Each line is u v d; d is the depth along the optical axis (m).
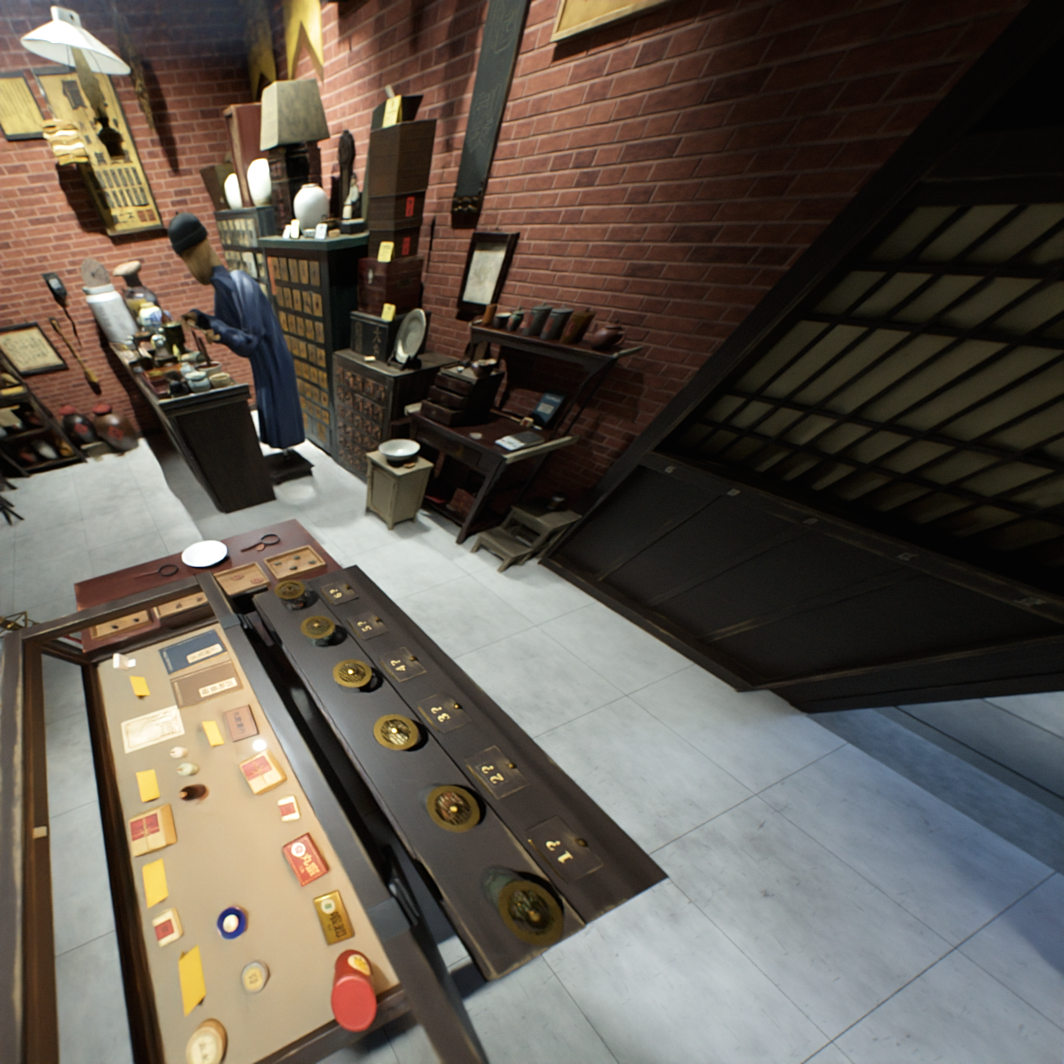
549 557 2.057
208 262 1.716
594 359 1.315
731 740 1.417
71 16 1.296
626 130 1.051
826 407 1.000
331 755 1.516
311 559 1.244
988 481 0.857
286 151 1.771
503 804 0.674
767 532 1.233
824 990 0.988
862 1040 0.929
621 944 1.080
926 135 0.726
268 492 2.725
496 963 0.521
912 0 0.678
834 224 0.858
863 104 0.762
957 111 0.693
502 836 0.619
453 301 1.813
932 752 1.326
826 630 1.239
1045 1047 0.898
